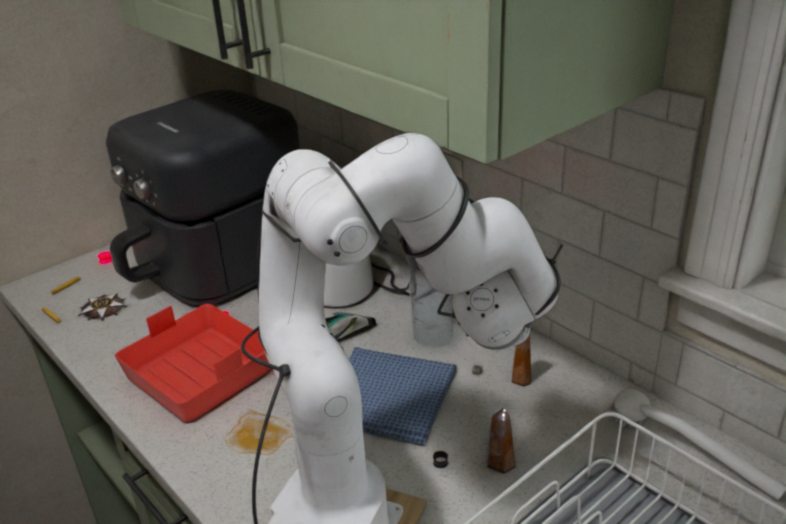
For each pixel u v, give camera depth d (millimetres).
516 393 1228
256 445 1155
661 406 1190
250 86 1778
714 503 1031
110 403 1247
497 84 792
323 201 749
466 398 1223
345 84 961
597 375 1256
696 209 1024
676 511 1020
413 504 1038
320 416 847
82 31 1486
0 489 1735
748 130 932
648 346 1183
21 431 1716
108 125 1589
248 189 1405
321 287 938
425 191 767
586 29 854
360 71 929
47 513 1842
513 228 834
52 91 1490
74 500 1880
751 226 992
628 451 1115
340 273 1399
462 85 809
